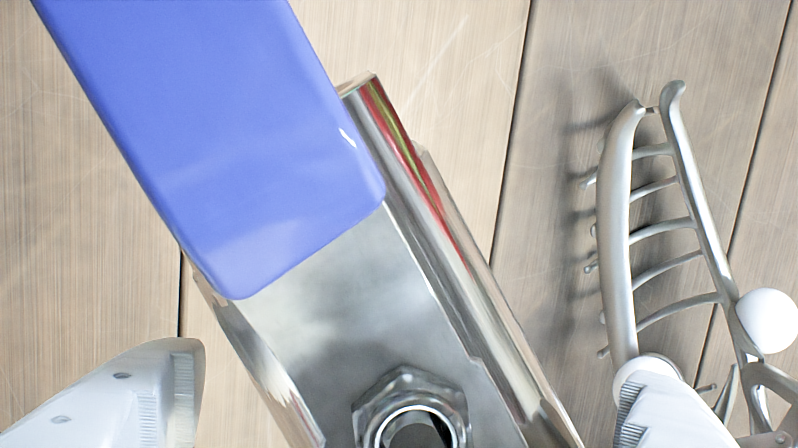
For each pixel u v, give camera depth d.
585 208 0.216
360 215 0.097
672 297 0.237
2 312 0.173
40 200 0.168
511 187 0.206
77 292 0.177
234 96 0.089
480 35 0.189
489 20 0.189
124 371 0.118
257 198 0.092
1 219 0.166
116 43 0.087
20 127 0.162
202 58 0.088
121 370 0.118
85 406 0.110
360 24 0.179
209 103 0.089
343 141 0.092
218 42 0.088
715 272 0.227
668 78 0.211
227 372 0.195
